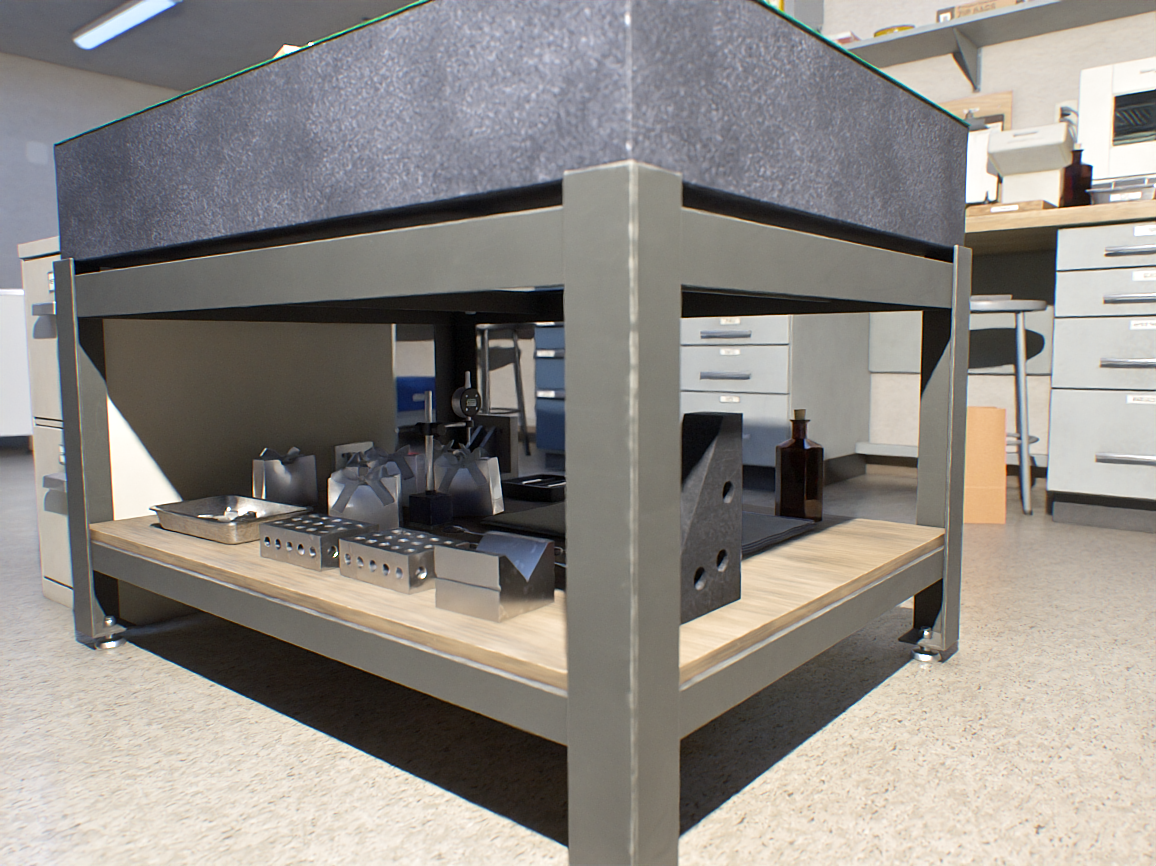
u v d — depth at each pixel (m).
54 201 6.287
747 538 1.362
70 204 1.490
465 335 2.226
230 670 1.473
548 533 1.447
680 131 0.807
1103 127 2.625
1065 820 0.991
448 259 0.900
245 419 1.860
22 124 6.108
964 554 2.244
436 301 1.814
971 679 1.409
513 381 4.919
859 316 3.492
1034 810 1.013
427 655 0.971
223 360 1.815
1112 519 2.543
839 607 1.133
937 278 1.346
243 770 1.123
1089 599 1.843
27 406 4.507
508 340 4.919
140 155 1.316
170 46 5.900
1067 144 2.885
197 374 1.775
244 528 1.413
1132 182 2.587
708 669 0.907
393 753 1.167
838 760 1.138
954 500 1.450
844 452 3.454
